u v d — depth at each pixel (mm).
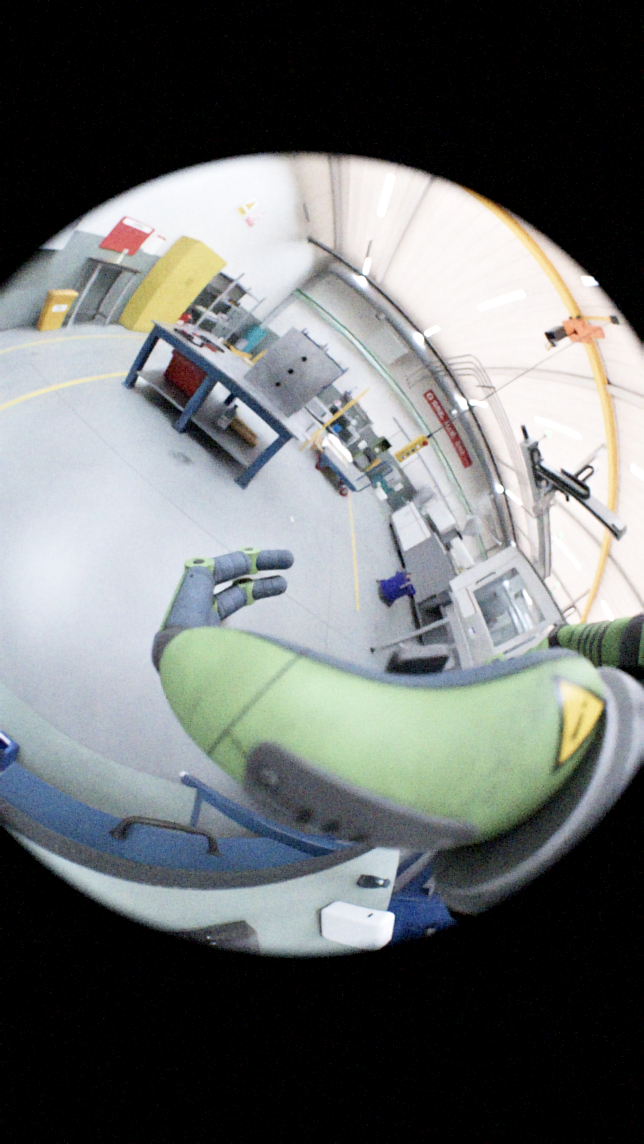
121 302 1124
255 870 67
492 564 2718
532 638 1894
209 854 95
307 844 179
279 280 2927
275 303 3977
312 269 2938
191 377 1414
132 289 1040
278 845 161
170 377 1414
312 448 3915
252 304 3449
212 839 116
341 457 4293
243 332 4583
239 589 134
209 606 86
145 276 962
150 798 307
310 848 169
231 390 1286
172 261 889
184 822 308
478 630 1723
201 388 1278
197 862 70
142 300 1259
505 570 2482
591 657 140
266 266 2181
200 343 1168
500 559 2636
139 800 280
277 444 1523
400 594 2676
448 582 3221
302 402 1468
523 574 2196
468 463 6551
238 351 4384
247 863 94
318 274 3304
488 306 1152
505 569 2489
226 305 2917
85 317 871
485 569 2782
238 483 1744
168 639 56
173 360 1298
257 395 1343
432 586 3661
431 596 3458
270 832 228
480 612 2494
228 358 1437
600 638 126
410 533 4967
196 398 1328
